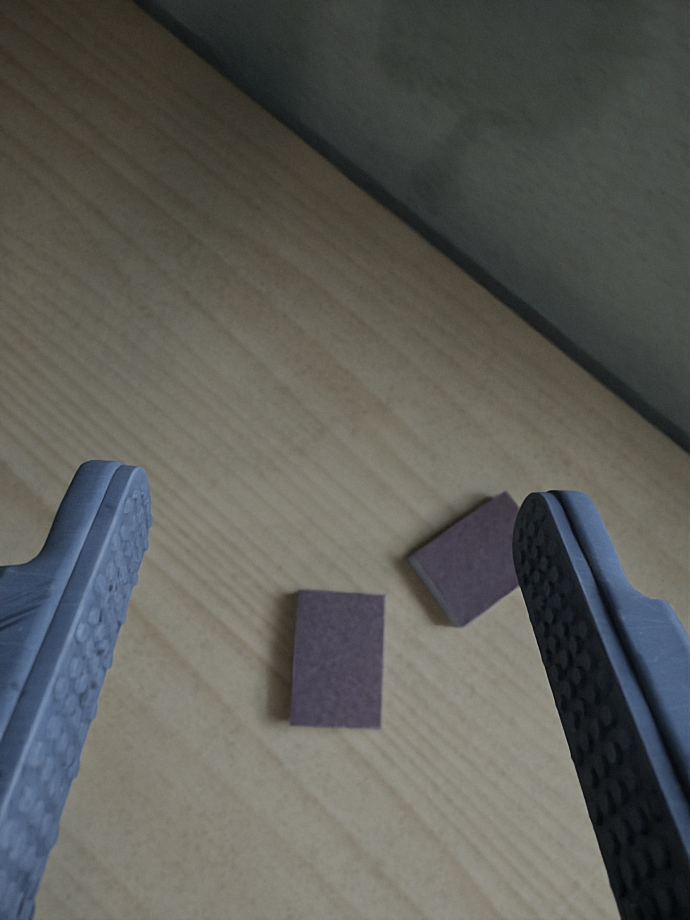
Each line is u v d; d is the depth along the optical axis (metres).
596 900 0.450
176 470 0.499
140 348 0.523
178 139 0.582
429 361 0.550
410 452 0.526
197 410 0.514
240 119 0.596
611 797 0.080
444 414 0.539
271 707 0.460
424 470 0.523
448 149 0.533
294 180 0.585
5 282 0.525
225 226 0.563
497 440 0.538
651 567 0.523
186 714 0.452
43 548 0.090
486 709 0.477
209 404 0.517
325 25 0.524
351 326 0.551
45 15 0.603
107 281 0.536
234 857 0.432
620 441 0.551
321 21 0.524
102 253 0.542
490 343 0.562
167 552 0.481
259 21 0.575
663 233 0.452
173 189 0.568
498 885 0.446
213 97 0.600
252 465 0.507
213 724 0.453
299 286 0.556
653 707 0.078
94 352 0.518
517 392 0.552
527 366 0.560
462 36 0.445
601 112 0.417
